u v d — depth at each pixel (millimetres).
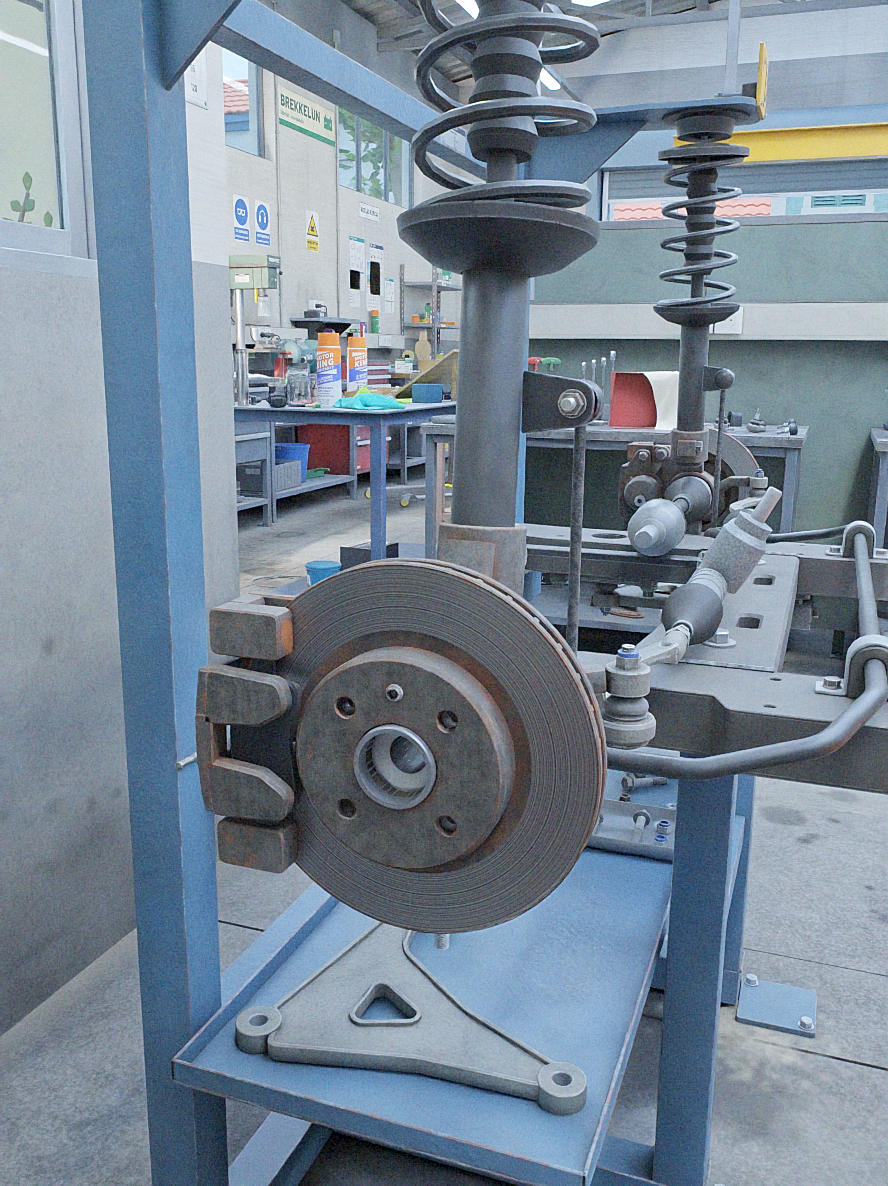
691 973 1178
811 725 894
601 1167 1272
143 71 851
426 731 660
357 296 8758
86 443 1679
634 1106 1476
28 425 1555
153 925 1032
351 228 8546
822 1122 1450
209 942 1063
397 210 9379
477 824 661
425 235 740
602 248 3640
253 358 7291
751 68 9582
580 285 3691
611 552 1656
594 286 3675
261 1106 958
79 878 1756
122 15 847
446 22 788
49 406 1593
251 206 7098
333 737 685
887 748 876
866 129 4770
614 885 1365
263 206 7240
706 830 1138
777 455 3024
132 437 925
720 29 9606
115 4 847
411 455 9149
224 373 2039
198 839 1026
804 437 3069
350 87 1214
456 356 4137
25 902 1637
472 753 652
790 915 1989
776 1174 1356
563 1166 861
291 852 728
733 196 1745
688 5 9645
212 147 1936
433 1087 984
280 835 715
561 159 1845
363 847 694
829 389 3478
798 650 3809
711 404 3619
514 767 667
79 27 1643
